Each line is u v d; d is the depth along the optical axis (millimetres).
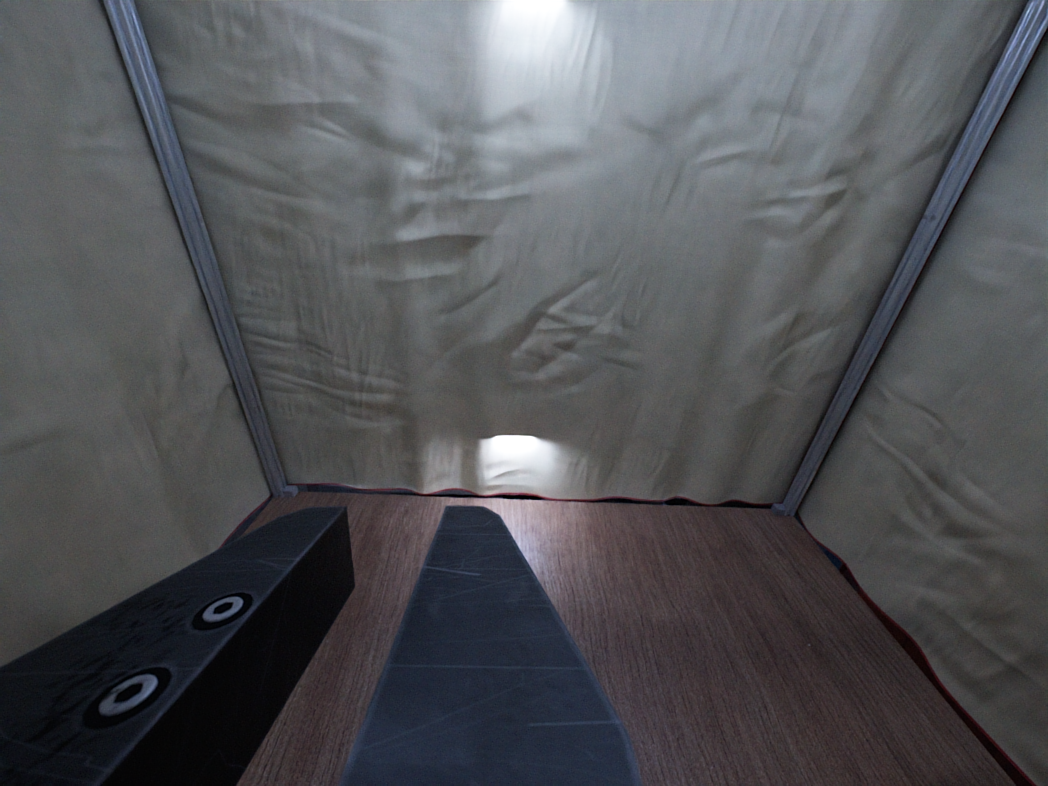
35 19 377
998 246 478
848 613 609
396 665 56
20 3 365
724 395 698
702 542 720
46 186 386
